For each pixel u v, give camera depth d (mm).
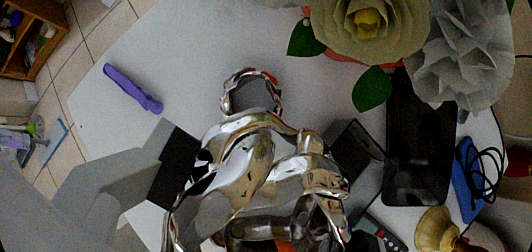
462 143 320
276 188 72
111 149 326
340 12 143
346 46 150
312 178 73
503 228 383
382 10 123
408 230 332
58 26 1057
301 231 120
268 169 73
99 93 326
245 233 127
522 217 304
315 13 151
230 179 67
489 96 127
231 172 69
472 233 396
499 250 327
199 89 328
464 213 319
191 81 328
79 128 325
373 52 145
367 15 127
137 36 327
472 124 333
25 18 819
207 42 328
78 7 1186
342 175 81
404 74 303
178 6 327
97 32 1189
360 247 93
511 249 360
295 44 191
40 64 1147
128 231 796
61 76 1185
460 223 333
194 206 64
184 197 67
